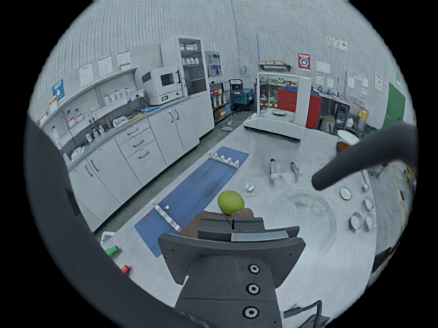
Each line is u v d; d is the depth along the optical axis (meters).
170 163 1.683
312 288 0.091
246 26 2.286
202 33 1.812
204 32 1.837
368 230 0.114
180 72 1.466
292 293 0.101
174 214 0.296
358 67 1.075
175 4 0.950
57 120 0.442
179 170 1.726
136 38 0.950
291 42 1.989
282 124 0.523
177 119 1.563
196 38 1.376
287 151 0.467
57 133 0.432
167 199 0.338
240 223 0.091
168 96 1.471
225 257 0.057
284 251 0.056
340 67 1.523
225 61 2.752
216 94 2.546
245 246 0.060
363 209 0.176
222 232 0.075
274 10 1.478
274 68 2.783
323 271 0.113
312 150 0.451
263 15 1.771
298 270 0.143
